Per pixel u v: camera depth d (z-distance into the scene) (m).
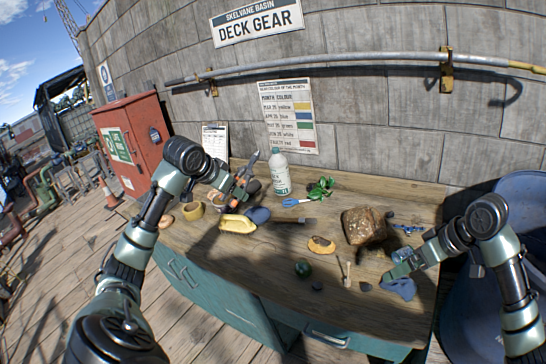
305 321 0.675
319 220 0.930
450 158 0.785
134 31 1.375
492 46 0.515
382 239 0.749
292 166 1.167
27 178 3.128
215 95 1.259
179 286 1.417
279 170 1.046
